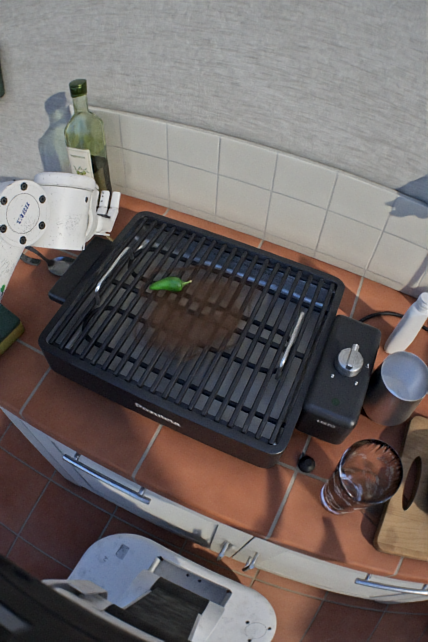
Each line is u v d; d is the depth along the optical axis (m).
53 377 0.664
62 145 0.888
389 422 0.593
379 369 0.580
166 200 0.874
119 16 0.587
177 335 0.621
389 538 0.514
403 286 0.770
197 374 0.654
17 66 0.744
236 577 1.239
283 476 0.588
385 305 0.765
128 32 0.611
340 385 0.570
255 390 0.642
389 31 0.445
